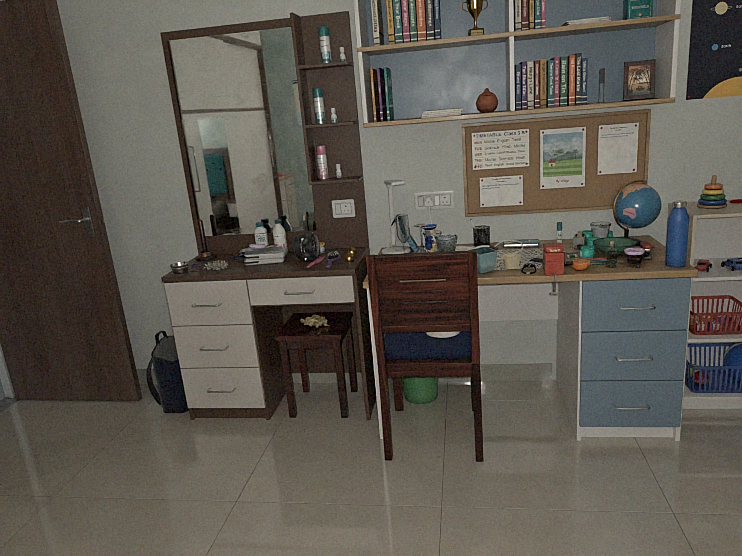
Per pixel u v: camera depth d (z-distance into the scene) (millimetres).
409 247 2892
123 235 3135
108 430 2895
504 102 2651
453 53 2623
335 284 2581
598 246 2438
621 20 2283
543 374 3004
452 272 2157
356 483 2318
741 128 2547
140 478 2476
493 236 2844
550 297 2852
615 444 2426
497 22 2560
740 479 2150
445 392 2983
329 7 2649
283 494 2290
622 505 2069
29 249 2999
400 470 2377
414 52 2645
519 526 2011
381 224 2909
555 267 2244
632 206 2505
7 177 2899
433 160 2780
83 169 2810
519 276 2278
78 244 2938
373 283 2210
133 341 3321
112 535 2142
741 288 2724
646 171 2640
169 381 2953
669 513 2011
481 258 2310
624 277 2216
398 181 2578
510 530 1996
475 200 2795
